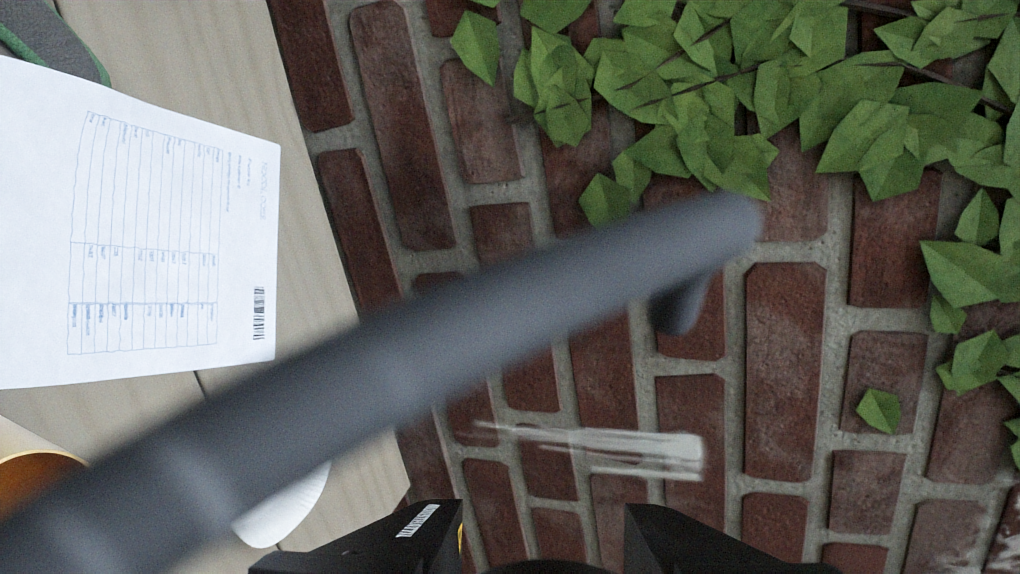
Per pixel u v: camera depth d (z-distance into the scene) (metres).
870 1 0.325
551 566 0.095
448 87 0.448
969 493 0.435
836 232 0.394
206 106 0.332
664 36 0.373
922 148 0.343
